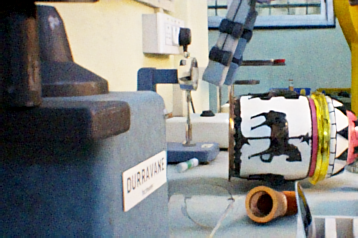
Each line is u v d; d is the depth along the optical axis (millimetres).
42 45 221
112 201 197
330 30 3114
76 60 815
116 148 200
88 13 858
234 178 753
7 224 197
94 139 158
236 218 552
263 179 674
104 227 195
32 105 157
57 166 192
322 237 454
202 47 1506
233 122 643
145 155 233
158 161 249
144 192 229
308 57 3143
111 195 197
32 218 195
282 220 543
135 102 225
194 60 898
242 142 639
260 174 664
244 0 446
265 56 3170
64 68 221
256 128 642
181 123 1002
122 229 206
